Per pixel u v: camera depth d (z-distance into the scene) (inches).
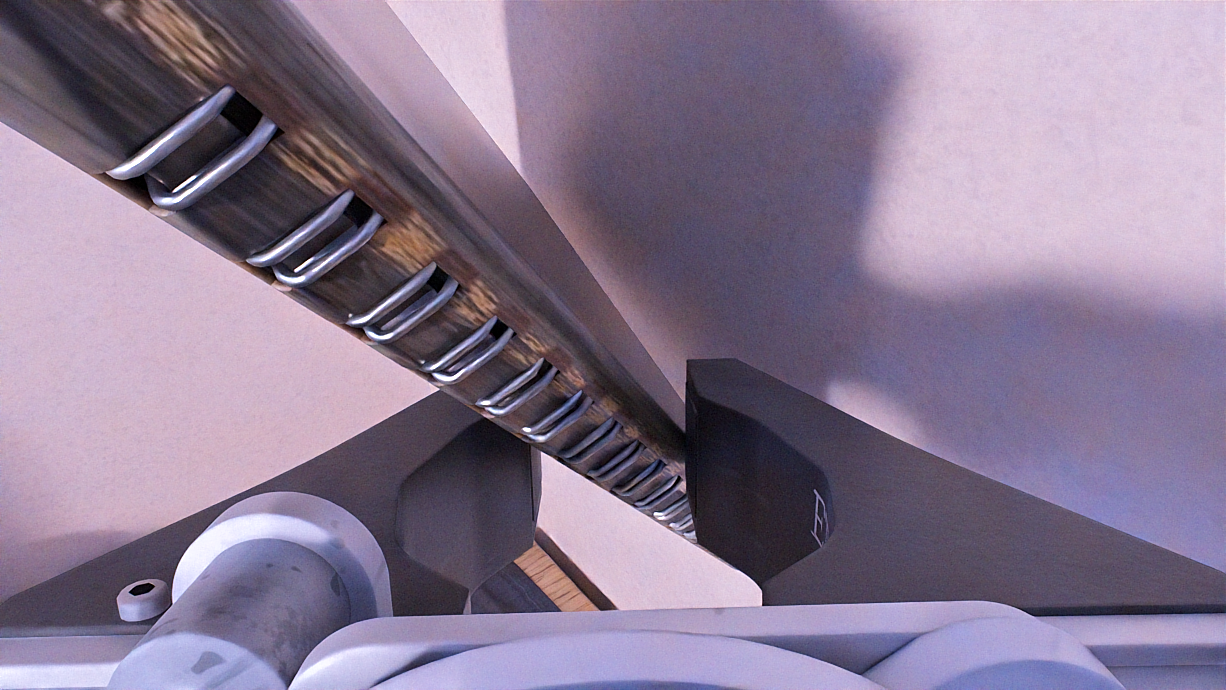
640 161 10.86
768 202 9.23
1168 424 6.56
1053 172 6.57
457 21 13.46
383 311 2.93
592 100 11.23
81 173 14.69
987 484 3.65
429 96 4.85
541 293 3.47
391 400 21.02
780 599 2.83
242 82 2.05
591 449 4.81
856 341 8.92
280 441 19.53
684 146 10.04
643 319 12.16
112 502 17.63
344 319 2.93
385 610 2.65
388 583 2.69
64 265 15.14
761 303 9.93
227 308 17.36
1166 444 6.63
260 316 17.89
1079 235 6.59
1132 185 6.14
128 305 16.12
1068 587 2.85
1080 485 7.37
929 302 7.97
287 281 2.64
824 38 7.86
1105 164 6.24
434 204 2.70
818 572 2.99
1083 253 6.61
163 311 16.58
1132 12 5.75
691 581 13.86
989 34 6.59
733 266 10.11
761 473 4.53
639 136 10.68
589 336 4.00
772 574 4.51
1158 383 6.50
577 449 4.69
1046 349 7.17
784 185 8.95
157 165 2.16
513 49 12.39
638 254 11.66
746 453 4.65
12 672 2.60
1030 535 3.21
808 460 3.98
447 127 4.47
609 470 5.31
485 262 3.07
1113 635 2.64
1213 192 5.74
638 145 10.77
